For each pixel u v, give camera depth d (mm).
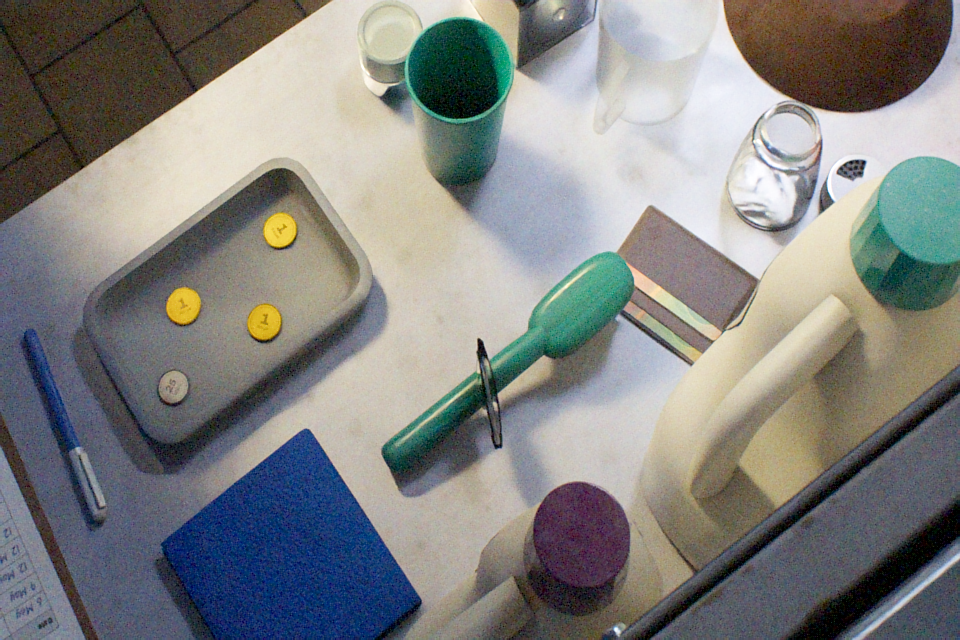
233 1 2265
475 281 1077
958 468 338
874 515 336
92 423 1061
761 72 1117
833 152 1092
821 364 792
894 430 374
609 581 736
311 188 1090
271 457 1022
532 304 1066
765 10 1105
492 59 1058
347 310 1050
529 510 806
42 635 1001
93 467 1048
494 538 818
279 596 985
